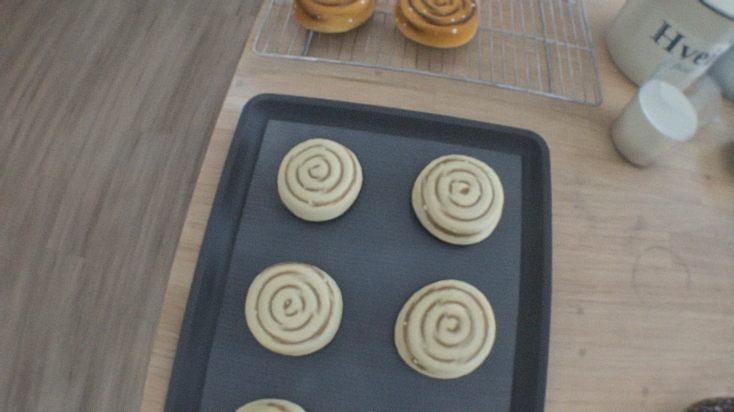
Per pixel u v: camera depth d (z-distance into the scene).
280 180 0.368
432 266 0.368
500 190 0.362
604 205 0.396
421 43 0.468
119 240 1.306
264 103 0.419
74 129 1.471
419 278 0.364
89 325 1.198
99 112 1.499
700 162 0.417
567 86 0.451
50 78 1.575
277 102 0.417
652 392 0.326
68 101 1.524
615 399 0.326
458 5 0.418
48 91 1.547
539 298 0.347
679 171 0.412
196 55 1.595
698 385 0.326
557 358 0.342
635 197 0.400
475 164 0.373
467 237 0.356
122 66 1.584
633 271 0.370
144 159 1.419
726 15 0.312
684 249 0.378
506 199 0.391
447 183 0.360
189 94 1.522
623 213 0.393
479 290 0.360
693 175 0.411
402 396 0.327
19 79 1.581
